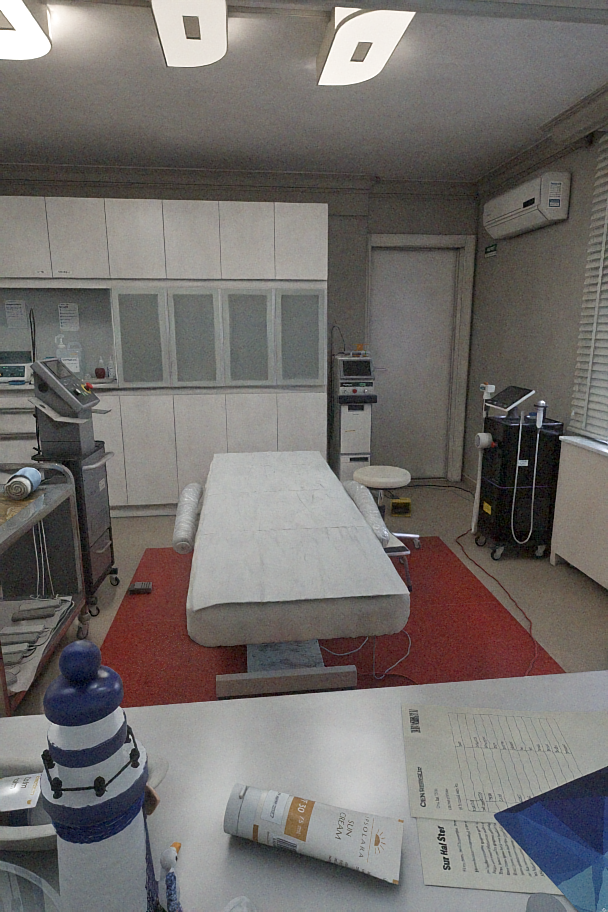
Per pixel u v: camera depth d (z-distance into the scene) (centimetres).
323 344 416.7
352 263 468.1
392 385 517.2
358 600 157.0
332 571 169.0
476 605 295.4
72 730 31.1
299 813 43.9
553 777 51.3
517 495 339.7
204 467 426.9
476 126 338.0
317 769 52.5
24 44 216.9
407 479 347.4
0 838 41.3
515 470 335.9
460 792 49.8
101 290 447.9
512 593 308.6
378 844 43.1
